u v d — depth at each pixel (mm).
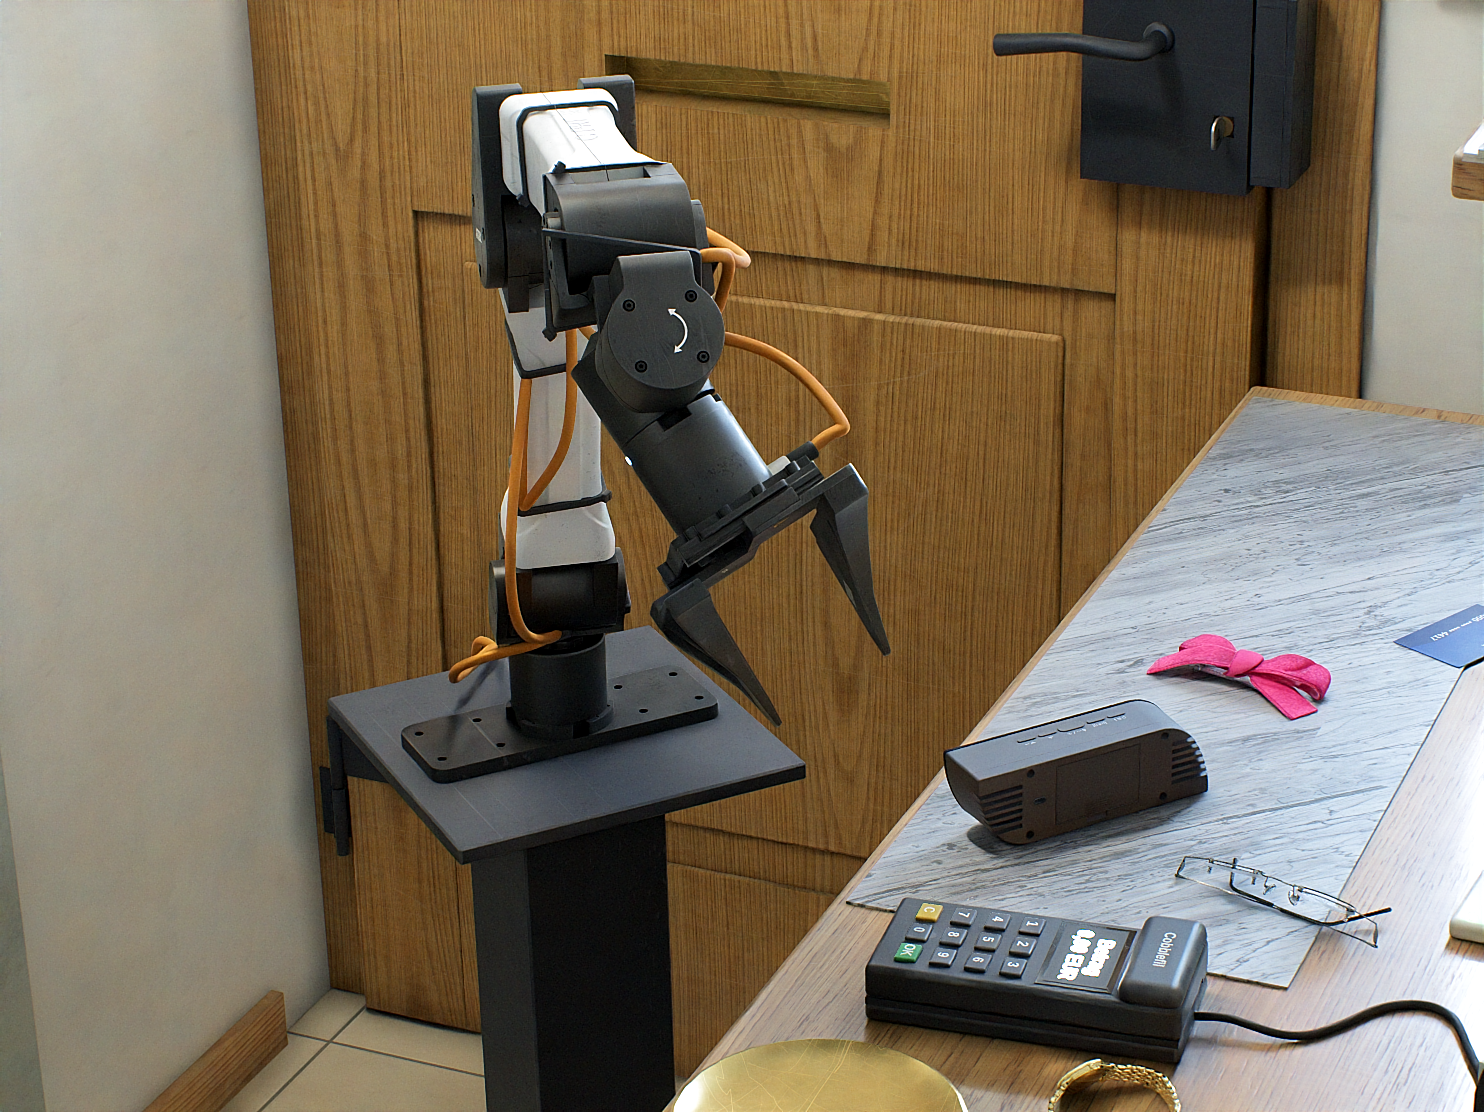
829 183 2859
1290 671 2144
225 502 3150
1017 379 2860
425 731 2191
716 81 2912
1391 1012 1810
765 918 3181
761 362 2954
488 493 3125
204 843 3203
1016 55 2747
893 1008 1806
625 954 2237
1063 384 2850
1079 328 2824
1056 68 2737
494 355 3064
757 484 1677
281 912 3359
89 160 2867
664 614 1690
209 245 3060
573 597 2120
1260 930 1888
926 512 2945
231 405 3135
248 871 3288
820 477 1678
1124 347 2807
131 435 2987
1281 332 2778
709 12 2843
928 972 1794
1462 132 2665
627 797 2123
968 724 3011
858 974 1859
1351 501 2433
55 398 2872
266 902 3329
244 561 3197
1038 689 2169
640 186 1726
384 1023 3413
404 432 3134
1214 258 2744
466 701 2252
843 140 2839
